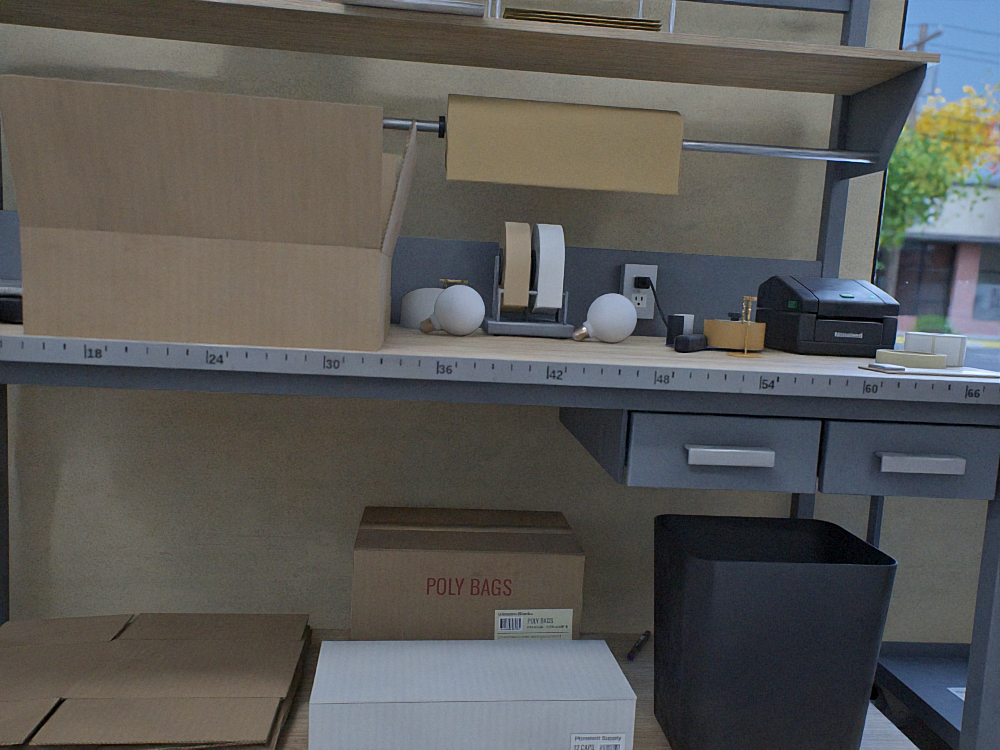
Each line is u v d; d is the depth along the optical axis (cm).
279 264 109.3
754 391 115.1
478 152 154.3
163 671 148.6
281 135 103.4
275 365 108.6
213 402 184.5
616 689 134.3
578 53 158.2
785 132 188.6
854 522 202.3
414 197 182.8
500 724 129.7
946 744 190.0
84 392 181.8
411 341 132.7
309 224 108.1
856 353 152.3
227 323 109.6
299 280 109.8
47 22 160.4
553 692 132.1
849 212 192.3
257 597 191.1
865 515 202.3
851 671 136.6
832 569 132.9
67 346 105.9
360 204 107.5
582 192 186.1
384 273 122.1
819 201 191.3
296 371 108.9
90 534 185.8
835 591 133.7
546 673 138.3
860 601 134.4
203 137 102.8
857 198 192.1
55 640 160.3
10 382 110.5
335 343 111.2
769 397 120.4
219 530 188.3
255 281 109.3
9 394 180.4
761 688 135.8
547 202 185.7
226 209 106.6
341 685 130.6
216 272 108.6
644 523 197.5
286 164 104.8
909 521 203.6
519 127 154.7
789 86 175.0
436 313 148.6
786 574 132.4
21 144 101.8
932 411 122.9
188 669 149.7
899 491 124.6
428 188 182.9
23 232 105.9
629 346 149.0
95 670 147.9
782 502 200.0
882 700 193.0
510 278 156.3
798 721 137.5
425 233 184.1
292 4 141.8
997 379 122.8
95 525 185.7
